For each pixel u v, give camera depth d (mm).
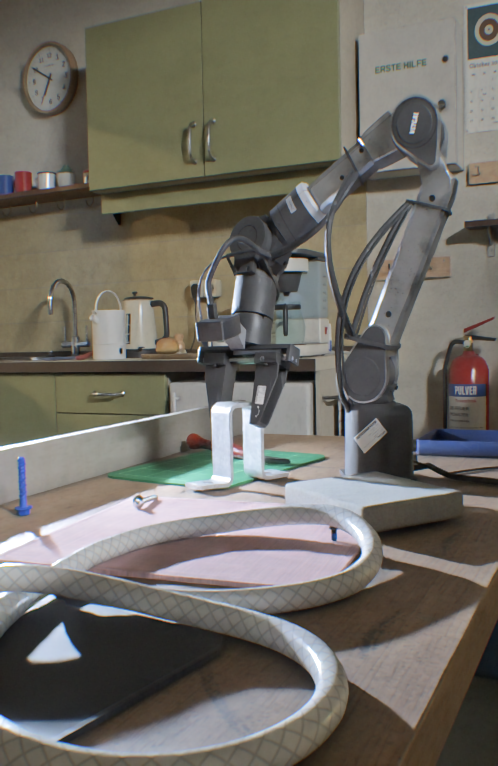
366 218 3079
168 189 3190
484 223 2783
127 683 446
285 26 2837
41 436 3124
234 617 511
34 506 944
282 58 2851
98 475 1138
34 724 401
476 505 888
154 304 3189
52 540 766
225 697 436
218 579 632
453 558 687
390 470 1023
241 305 1044
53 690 439
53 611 567
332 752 375
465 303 2948
